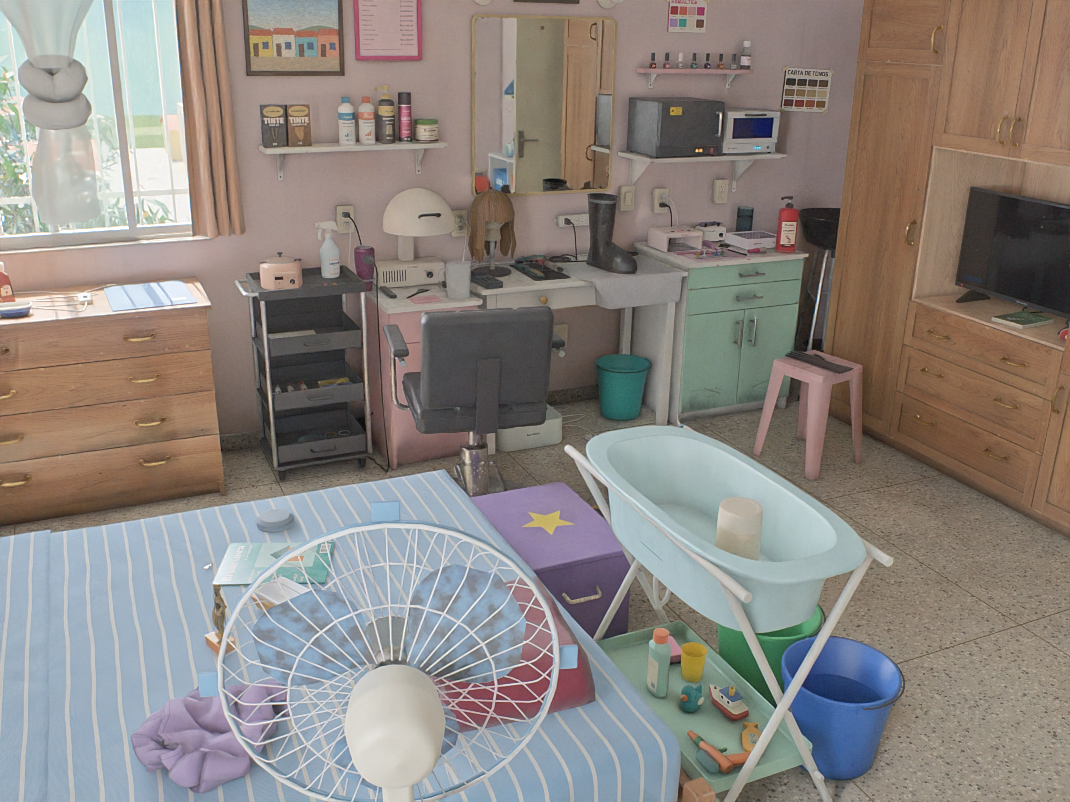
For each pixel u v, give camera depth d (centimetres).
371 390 444.7
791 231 471.1
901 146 422.7
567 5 439.3
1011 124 364.6
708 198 502.4
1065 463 368.3
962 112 390.6
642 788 190.2
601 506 264.4
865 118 439.9
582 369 504.8
